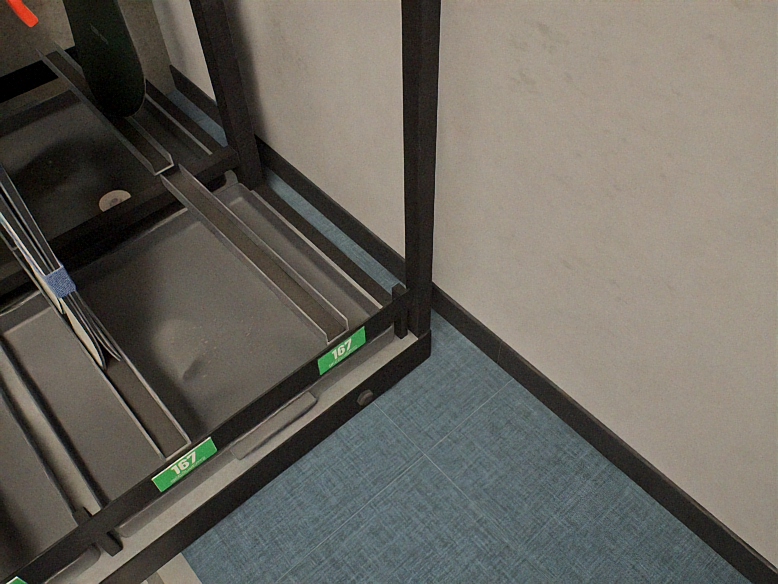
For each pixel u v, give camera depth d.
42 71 1.446
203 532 1.014
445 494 1.088
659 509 1.064
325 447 1.143
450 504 1.078
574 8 0.698
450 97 0.931
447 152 1.007
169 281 1.208
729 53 0.599
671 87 0.661
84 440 1.023
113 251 1.261
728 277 0.734
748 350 0.768
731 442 0.874
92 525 0.838
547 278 0.986
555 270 0.961
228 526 1.066
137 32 1.605
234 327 1.143
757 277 0.705
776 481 0.849
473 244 1.089
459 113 0.935
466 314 1.219
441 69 0.913
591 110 0.753
